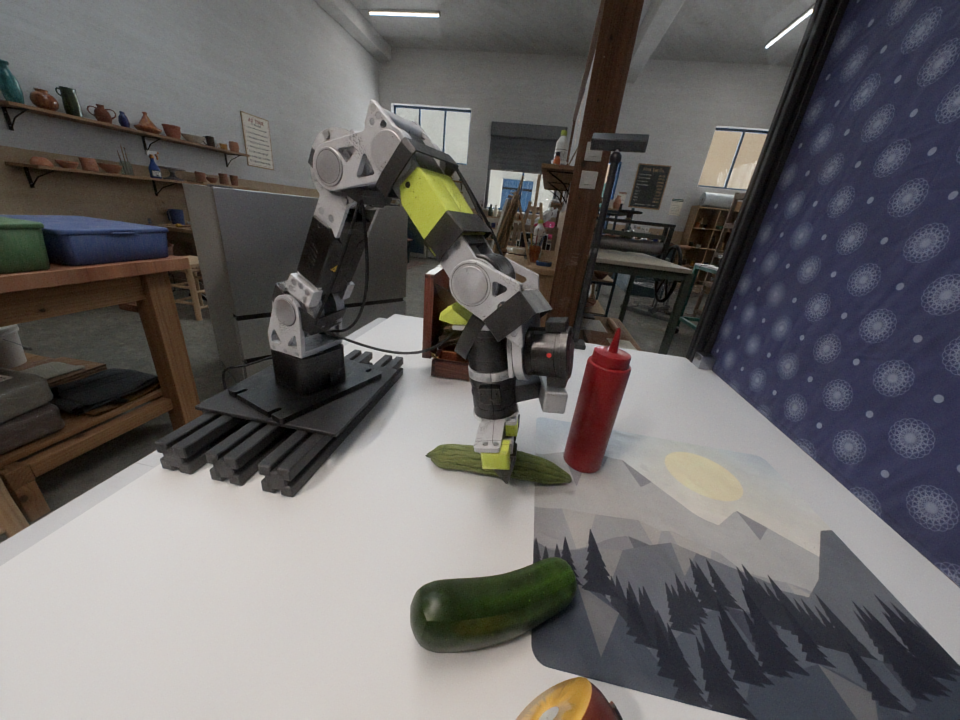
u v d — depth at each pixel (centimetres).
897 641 31.0
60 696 22.4
